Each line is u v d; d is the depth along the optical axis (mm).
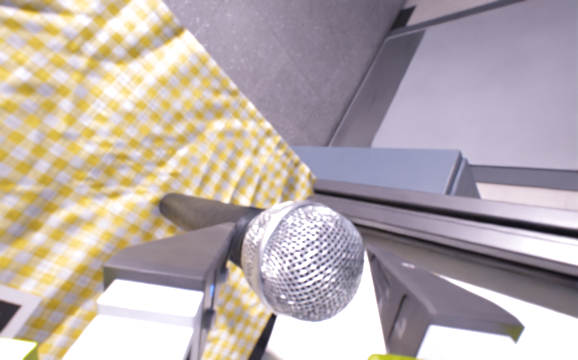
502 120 1088
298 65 1402
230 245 128
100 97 211
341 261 119
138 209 235
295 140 1434
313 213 127
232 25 1155
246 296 314
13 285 189
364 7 1696
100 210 217
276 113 1341
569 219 200
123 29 216
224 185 284
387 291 112
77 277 212
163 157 244
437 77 1405
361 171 531
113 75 215
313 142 1519
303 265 113
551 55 1123
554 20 1205
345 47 1617
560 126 959
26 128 186
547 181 892
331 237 118
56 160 198
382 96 1557
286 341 328
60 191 201
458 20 1551
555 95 1027
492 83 1205
